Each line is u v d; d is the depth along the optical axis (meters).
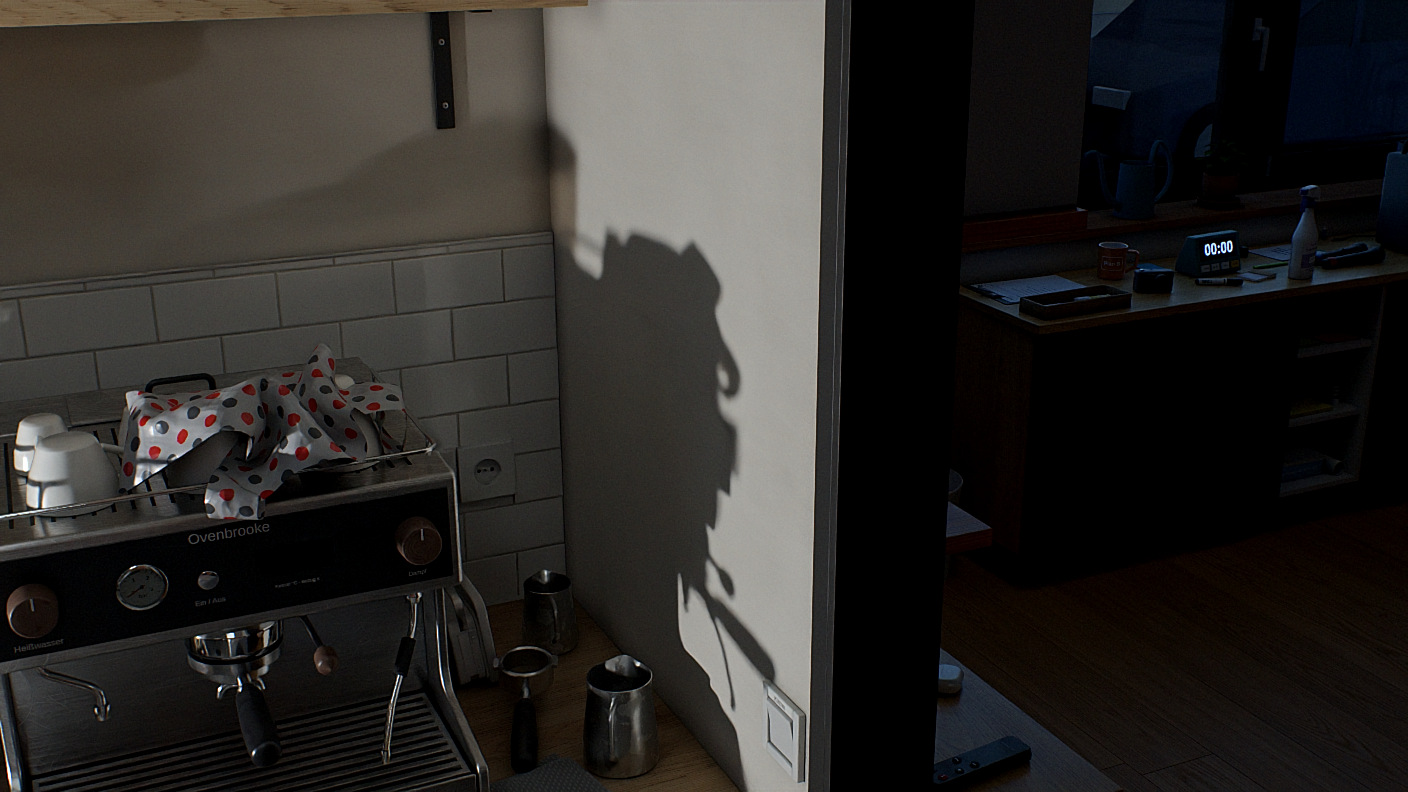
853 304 1.327
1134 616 4.102
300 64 1.849
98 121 1.771
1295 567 4.394
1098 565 4.412
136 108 1.785
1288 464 4.635
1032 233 1.610
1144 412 4.209
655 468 1.825
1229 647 3.934
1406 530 4.643
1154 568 4.390
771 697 1.587
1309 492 4.935
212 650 1.502
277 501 1.464
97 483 1.437
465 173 1.979
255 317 1.909
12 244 1.772
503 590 2.179
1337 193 4.953
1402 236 4.675
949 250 1.354
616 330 1.880
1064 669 3.826
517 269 2.040
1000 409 4.171
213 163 1.840
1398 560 4.437
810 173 1.366
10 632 1.388
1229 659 3.873
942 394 1.400
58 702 1.579
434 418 2.054
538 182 2.026
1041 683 3.759
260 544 1.465
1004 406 4.151
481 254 2.012
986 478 4.282
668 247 1.691
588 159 1.884
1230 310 4.233
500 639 2.074
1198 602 4.181
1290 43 4.850
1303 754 3.450
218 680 1.531
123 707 1.611
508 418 2.101
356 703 1.729
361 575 1.520
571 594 2.037
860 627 1.441
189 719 1.647
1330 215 4.908
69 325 1.817
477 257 2.011
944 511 1.443
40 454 1.426
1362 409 4.634
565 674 1.981
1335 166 5.097
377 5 1.652
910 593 1.455
